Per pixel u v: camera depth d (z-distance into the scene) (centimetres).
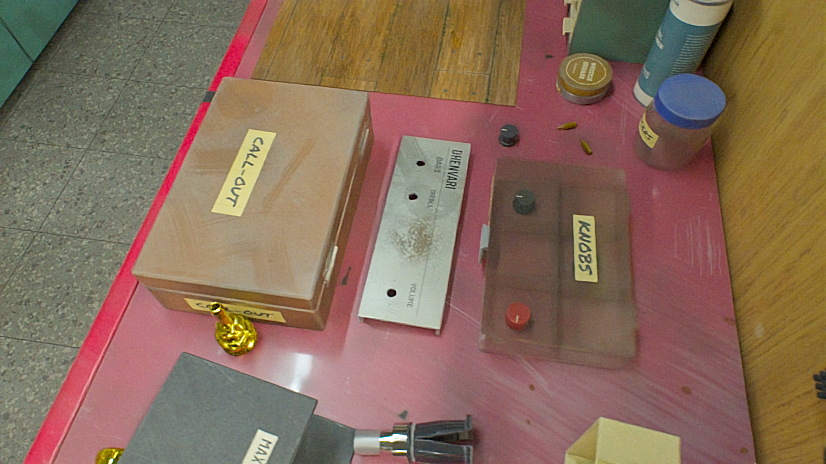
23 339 145.8
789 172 48.1
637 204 60.4
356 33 75.5
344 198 54.7
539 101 68.5
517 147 64.9
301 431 42.9
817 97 45.6
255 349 53.2
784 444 44.0
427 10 77.5
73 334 146.0
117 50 201.1
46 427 50.1
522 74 70.9
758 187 53.0
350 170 55.7
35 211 166.2
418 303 53.4
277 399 44.2
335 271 54.9
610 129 65.9
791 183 47.6
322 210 52.1
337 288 56.2
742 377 50.7
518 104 68.3
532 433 48.6
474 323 53.9
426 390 50.8
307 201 52.6
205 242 50.6
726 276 55.8
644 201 60.6
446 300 55.2
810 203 44.6
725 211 59.1
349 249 58.5
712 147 64.7
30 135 181.5
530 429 48.8
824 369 40.4
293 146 56.1
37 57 200.1
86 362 53.0
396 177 61.2
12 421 135.2
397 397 50.5
